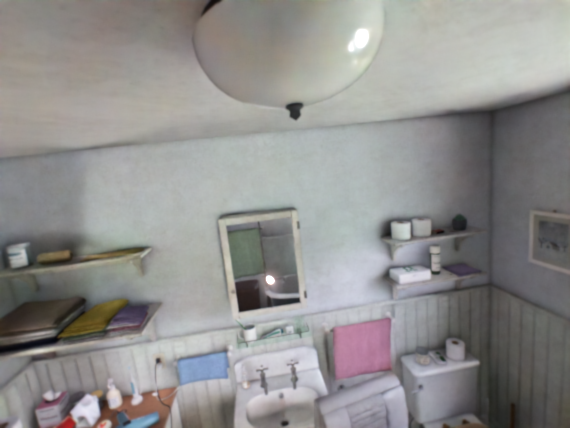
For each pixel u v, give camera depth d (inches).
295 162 69.14
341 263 74.59
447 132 72.84
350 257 74.65
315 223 72.08
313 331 76.20
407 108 55.43
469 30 21.99
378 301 77.61
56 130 40.76
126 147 63.92
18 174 62.02
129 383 71.82
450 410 75.52
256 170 68.26
